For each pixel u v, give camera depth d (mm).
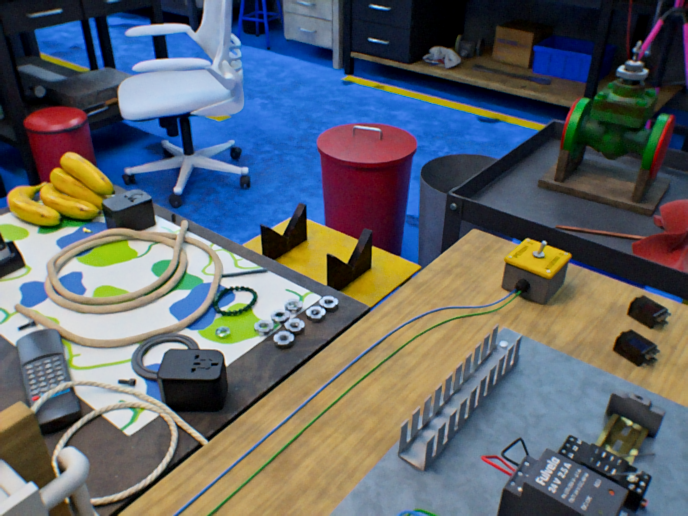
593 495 461
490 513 565
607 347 782
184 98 2698
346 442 658
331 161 2209
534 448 625
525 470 501
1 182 2879
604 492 463
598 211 1170
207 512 590
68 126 2674
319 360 760
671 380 736
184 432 745
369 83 4272
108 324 906
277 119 3727
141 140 3463
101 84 3336
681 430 645
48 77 3776
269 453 646
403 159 2201
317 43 4545
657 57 3842
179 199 2825
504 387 694
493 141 3477
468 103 3966
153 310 933
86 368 832
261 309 937
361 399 708
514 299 862
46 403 758
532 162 1343
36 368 806
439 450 615
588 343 788
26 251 1063
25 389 776
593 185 1224
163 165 3002
